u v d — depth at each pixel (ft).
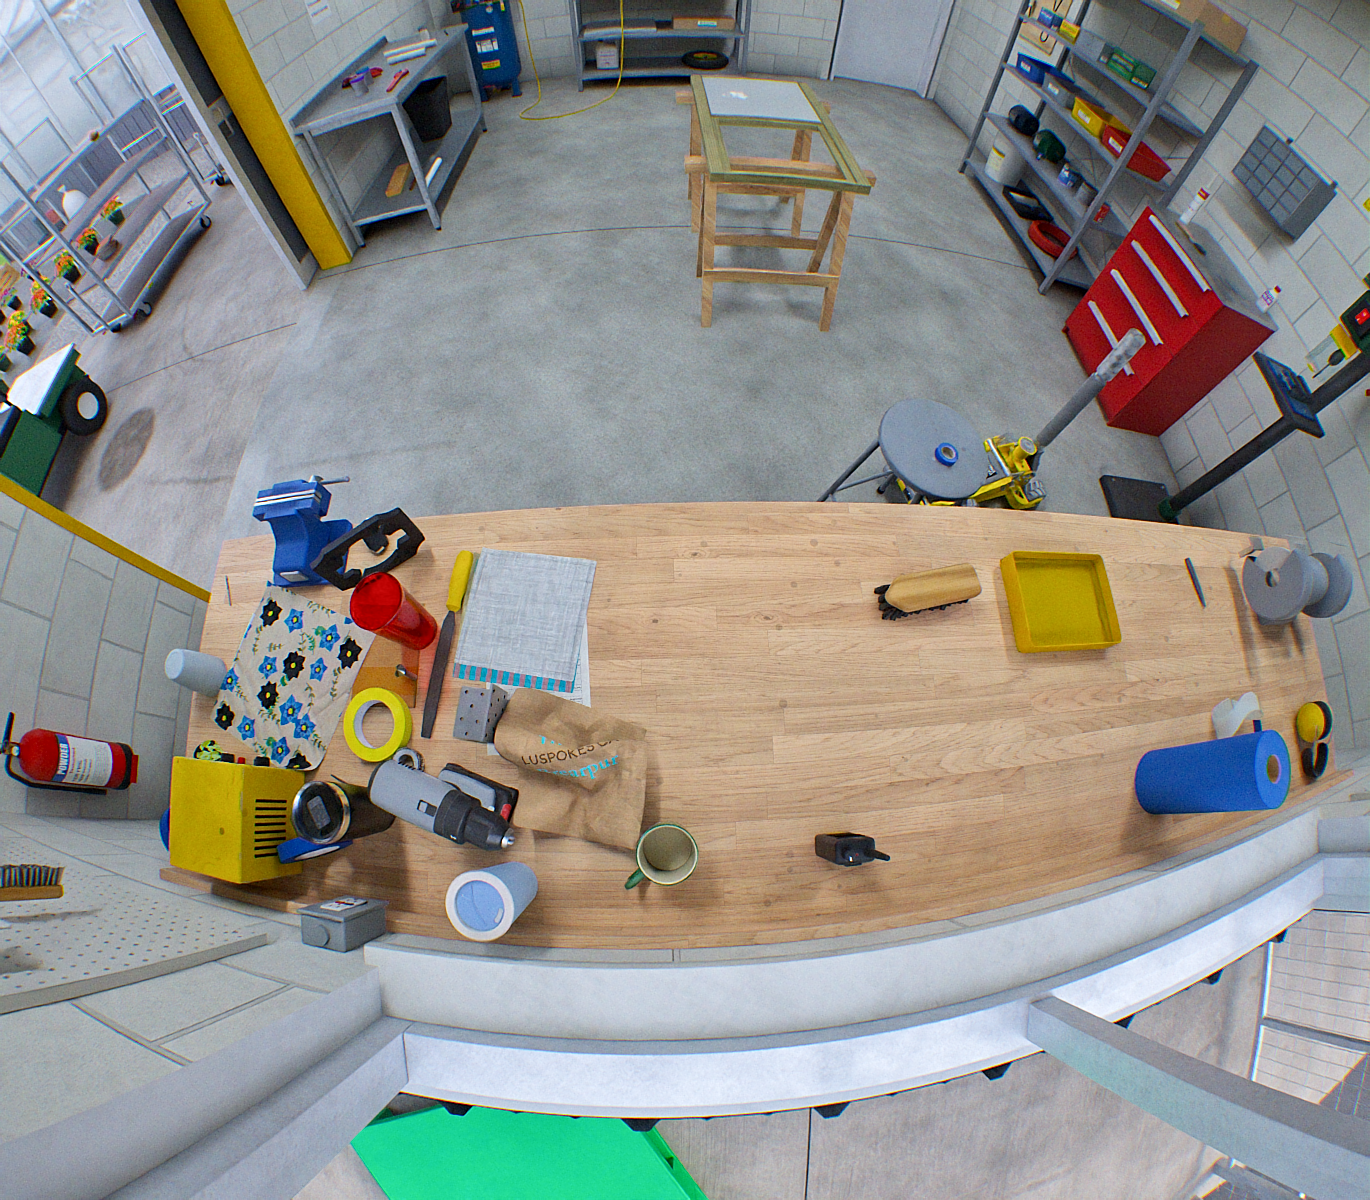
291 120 5.153
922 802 2.504
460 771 2.448
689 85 10.236
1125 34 3.757
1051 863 2.371
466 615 2.807
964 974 1.648
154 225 10.207
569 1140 3.879
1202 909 1.616
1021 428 6.670
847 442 6.538
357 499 6.425
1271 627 2.719
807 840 2.471
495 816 1.904
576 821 2.510
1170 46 3.097
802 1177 4.037
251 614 2.847
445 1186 3.632
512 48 8.906
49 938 0.901
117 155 12.019
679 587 2.846
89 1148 0.359
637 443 6.547
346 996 1.439
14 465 5.215
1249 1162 0.391
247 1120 0.782
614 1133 3.910
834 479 6.376
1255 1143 0.406
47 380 5.695
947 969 1.659
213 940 1.434
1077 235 6.200
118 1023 0.735
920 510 2.970
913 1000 1.631
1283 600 2.307
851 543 2.910
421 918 2.278
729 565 2.878
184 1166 0.527
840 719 2.636
